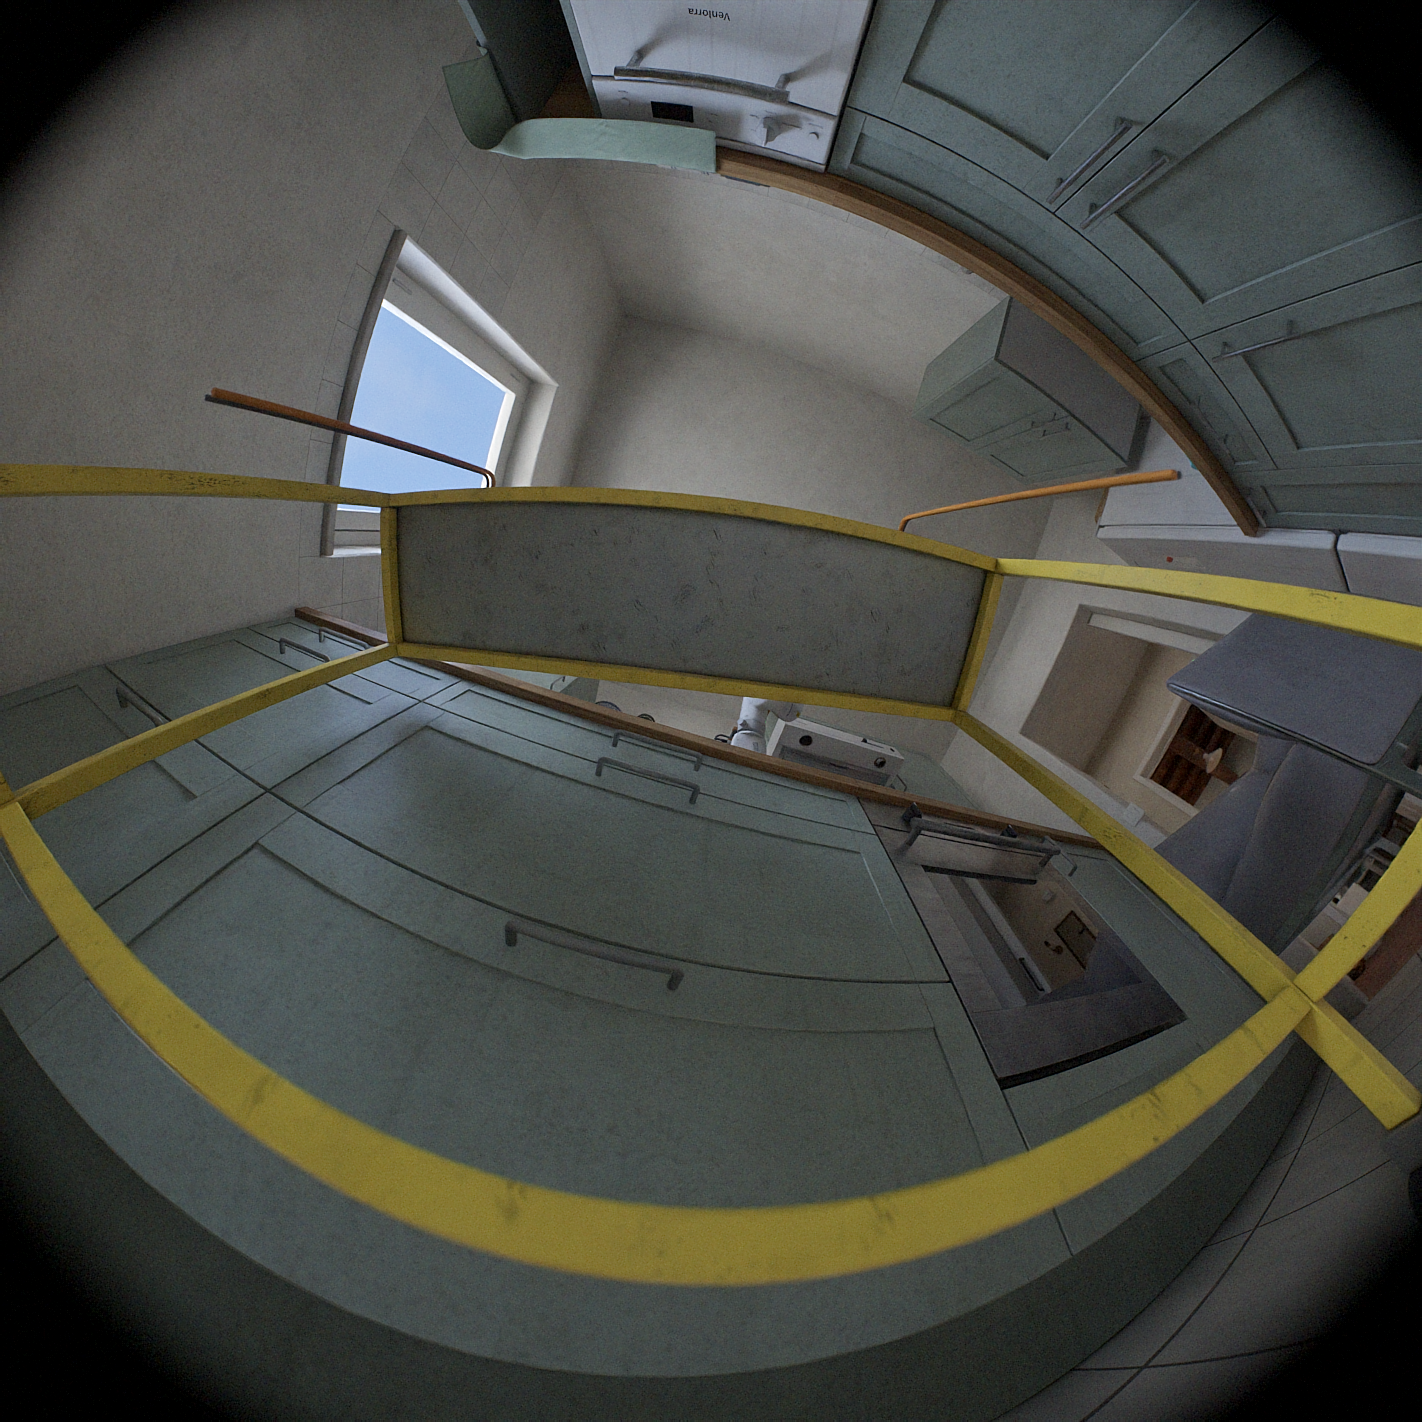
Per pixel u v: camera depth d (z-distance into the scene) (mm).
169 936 116
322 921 213
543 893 349
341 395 550
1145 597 1294
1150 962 418
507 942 278
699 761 677
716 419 1940
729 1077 233
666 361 1805
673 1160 163
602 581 542
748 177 375
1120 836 257
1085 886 660
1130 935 500
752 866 499
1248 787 540
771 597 549
